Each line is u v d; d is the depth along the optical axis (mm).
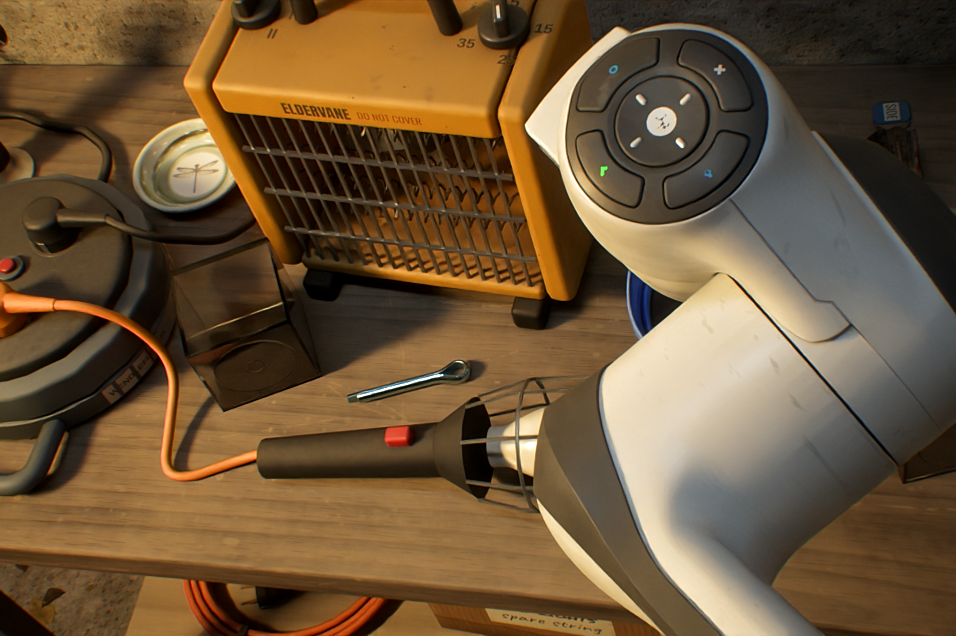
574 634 1426
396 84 877
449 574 938
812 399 484
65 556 1013
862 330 480
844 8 1065
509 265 991
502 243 970
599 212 480
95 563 1015
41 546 1012
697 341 504
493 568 934
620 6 1103
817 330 481
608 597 908
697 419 492
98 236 1062
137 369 1060
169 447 1024
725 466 489
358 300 1076
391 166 928
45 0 1221
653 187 469
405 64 884
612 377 523
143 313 1049
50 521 1022
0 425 1044
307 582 973
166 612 1588
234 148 961
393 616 1531
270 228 1035
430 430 941
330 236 1025
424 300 1064
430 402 1014
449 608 1452
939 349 482
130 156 1206
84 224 1042
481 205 1057
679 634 451
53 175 1128
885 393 484
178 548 989
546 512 525
